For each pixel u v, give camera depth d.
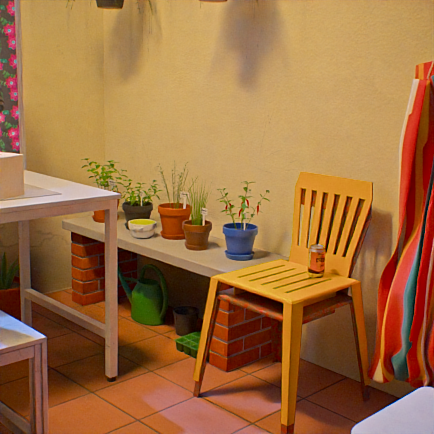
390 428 1.808
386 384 2.810
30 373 2.074
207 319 2.651
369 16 2.651
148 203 3.581
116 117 3.898
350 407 2.678
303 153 2.965
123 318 3.556
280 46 2.982
